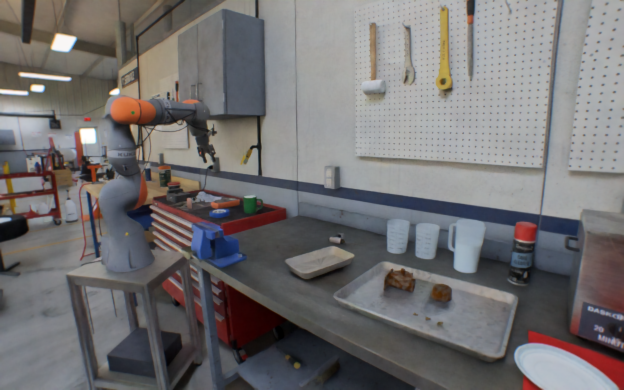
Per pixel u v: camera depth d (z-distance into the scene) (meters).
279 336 1.935
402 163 1.357
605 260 0.594
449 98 1.148
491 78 1.035
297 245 1.331
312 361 1.534
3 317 2.189
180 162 2.934
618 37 0.797
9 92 10.592
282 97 1.829
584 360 0.587
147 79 3.343
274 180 1.978
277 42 1.797
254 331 1.790
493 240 1.099
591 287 0.615
